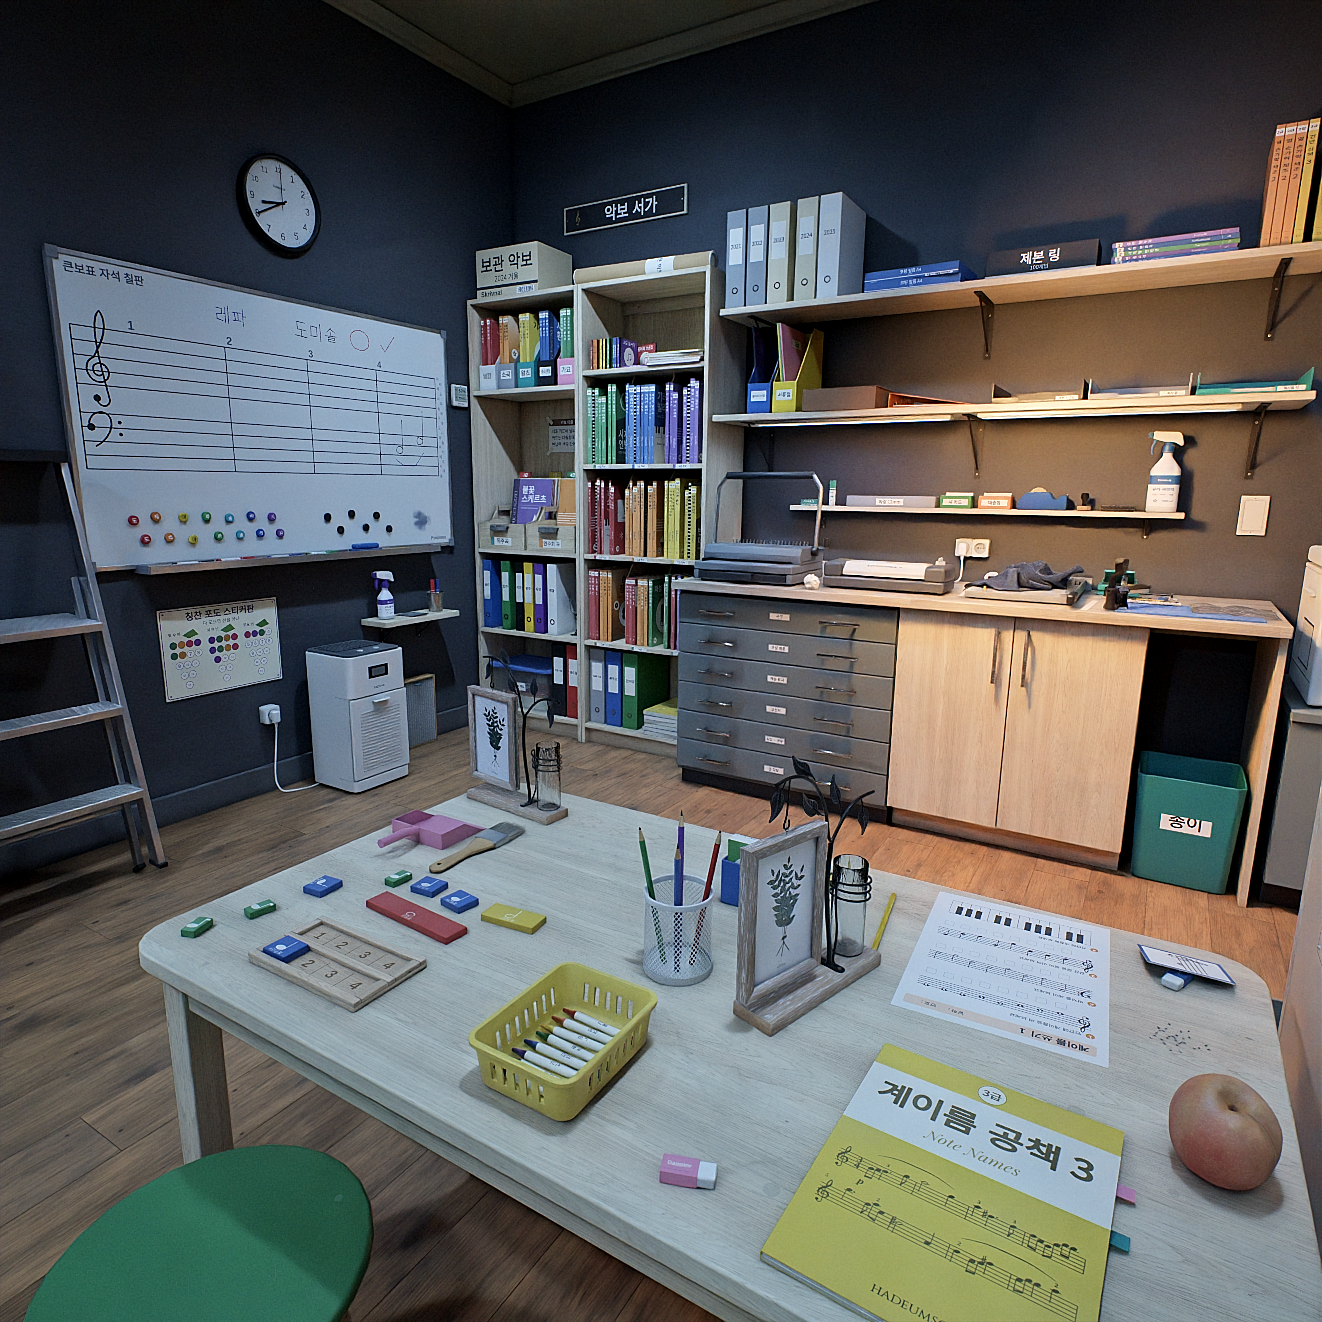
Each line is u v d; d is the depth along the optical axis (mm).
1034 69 2682
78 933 2093
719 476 3250
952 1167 682
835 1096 772
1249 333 2505
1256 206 2449
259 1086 1567
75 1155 1403
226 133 2683
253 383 2834
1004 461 2916
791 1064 814
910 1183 666
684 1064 813
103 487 2473
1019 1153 697
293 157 2886
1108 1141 711
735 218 2993
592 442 3444
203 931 1045
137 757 2369
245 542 2872
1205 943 2090
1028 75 2693
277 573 3009
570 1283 1185
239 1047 1675
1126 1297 582
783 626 2850
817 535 2949
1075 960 997
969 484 2988
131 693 2623
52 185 2296
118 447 2495
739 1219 641
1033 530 2903
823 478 3265
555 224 3718
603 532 3487
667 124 3365
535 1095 742
